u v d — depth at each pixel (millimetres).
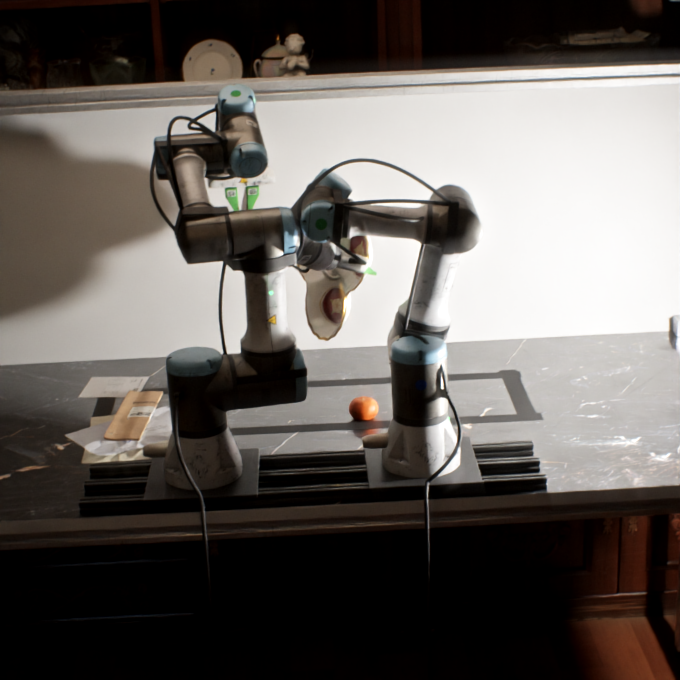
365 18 3231
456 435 2454
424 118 2747
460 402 2597
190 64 3024
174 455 2243
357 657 3216
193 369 2178
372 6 3020
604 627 3289
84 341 2878
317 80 2674
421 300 2296
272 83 2673
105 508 2219
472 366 2770
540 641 3245
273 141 2752
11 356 2883
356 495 2227
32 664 3238
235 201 2504
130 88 2666
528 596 3288
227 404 2215
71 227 2795
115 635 3284
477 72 2680
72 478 2349
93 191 2772
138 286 2842
